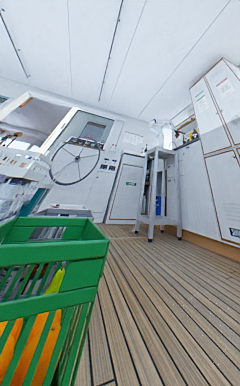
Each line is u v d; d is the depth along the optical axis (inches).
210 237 37.73
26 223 16.11
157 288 19.40
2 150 17.65
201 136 58.83
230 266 28.10
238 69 68.16
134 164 85.60
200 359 10.79
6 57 86.79
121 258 28.11
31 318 7.04
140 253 31.46
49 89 111.21
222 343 12.18
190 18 61.08
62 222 17.77
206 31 65.20
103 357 10.46
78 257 9.11
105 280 20.31
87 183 69.92
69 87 107.33
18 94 100.84
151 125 80.20
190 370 10.01
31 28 69.99
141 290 18.71
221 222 36.73
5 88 99.06
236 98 49.63
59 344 7.01
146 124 145.87
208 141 53.78
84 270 8.98
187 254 33.00
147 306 15.95
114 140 115.07
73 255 9.05
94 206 65.32
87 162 76.26
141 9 59.55
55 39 74.20
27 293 13.45
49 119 150.94
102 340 11.73
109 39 72.09
